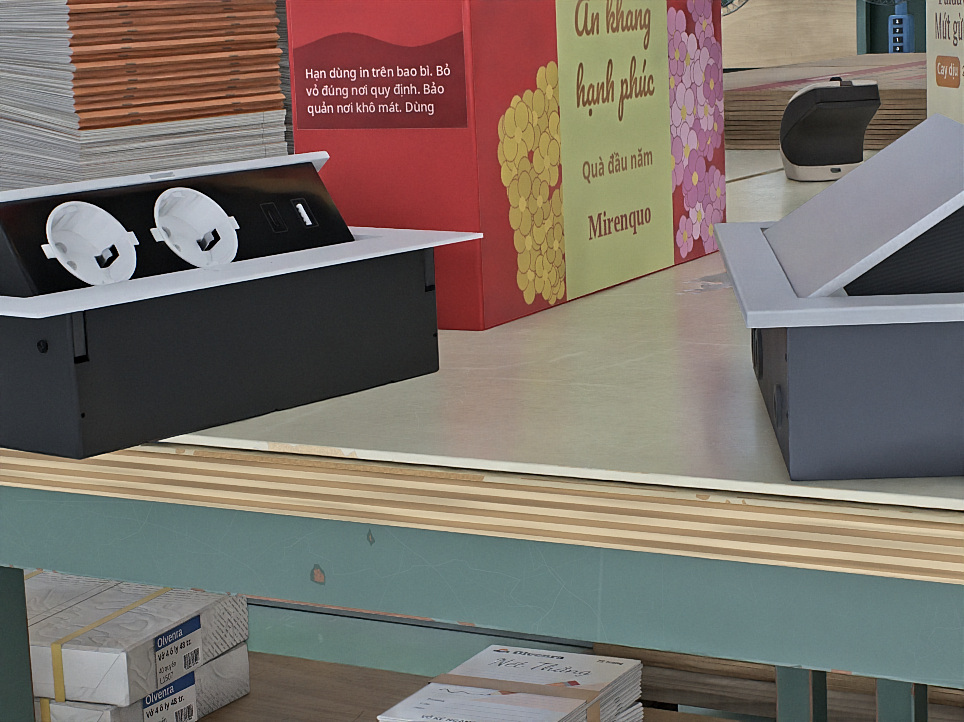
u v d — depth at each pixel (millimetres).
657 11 1345
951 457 792
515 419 931
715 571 851
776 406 829
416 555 921
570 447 871
